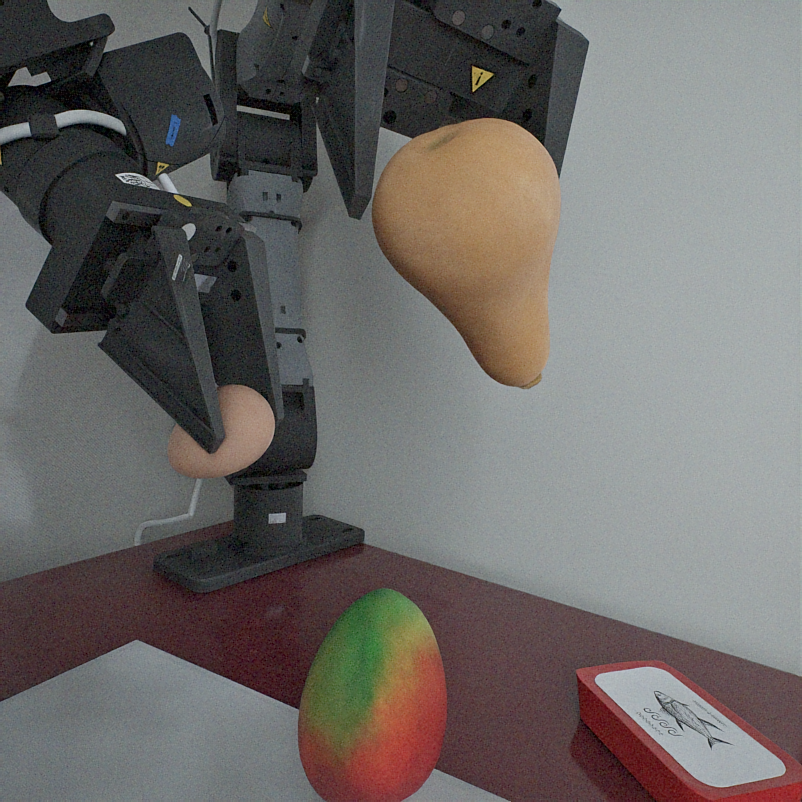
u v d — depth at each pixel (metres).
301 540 0.579
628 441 0.576
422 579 0.548
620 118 0.561
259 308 0.339
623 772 0.319
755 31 0.498
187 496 0.767
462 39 0.273
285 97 0.564
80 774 0.294
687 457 0.548
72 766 0.299
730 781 0.281
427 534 0.710
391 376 0.724
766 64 0.495
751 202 0.507
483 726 0.350
